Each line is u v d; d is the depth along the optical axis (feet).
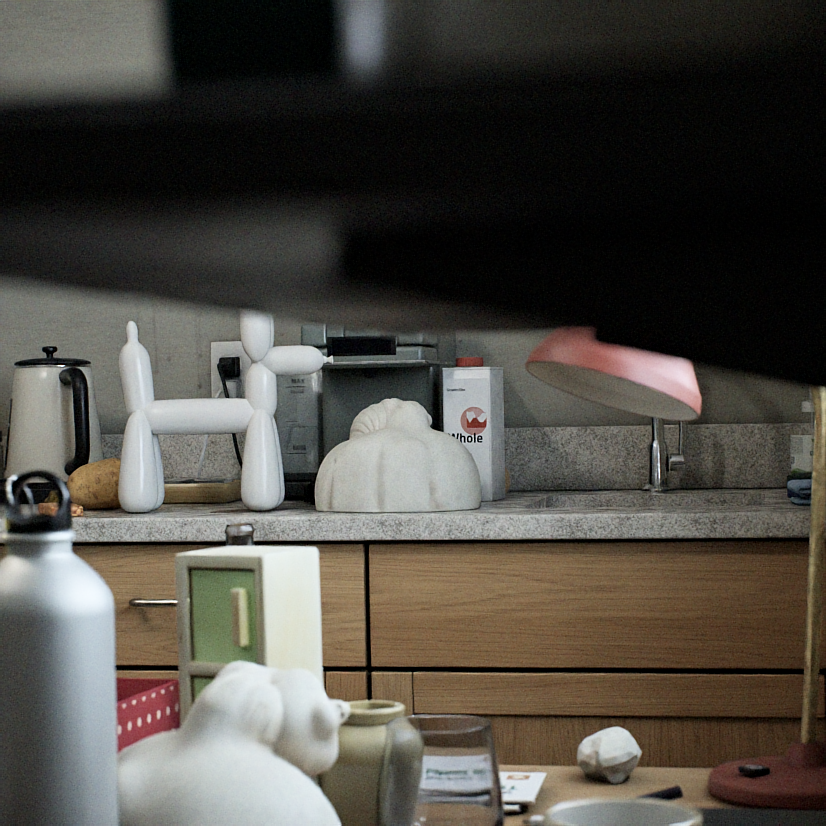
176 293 1.243
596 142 0.659
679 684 8.278
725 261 0.804
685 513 8.210
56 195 0.695
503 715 8.438
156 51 10.692
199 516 8.657
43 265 0.962
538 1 0.712
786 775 4.972
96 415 10.201
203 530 8.580
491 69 0.682
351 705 4.564
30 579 3.522
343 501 8.727
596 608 8.337
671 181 0.658
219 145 0.683
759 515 8.147
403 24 0.748
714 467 10.119
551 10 0.711
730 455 10.103
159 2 0.954
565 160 0.661
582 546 8.344
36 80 10.818
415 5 0.743
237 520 8.551
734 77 0.653
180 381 10.693
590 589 8.340
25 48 10.827
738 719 8.258
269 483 8.891
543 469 10.278
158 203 0.691
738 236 0.803
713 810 4.506
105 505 9.289
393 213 0.723
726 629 8.239
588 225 0.793
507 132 0.664
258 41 0.954
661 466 9.880
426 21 0.739
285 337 10.583
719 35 0.706
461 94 0.668
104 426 10.774
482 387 9.395
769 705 8.212
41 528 3.561
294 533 8.506
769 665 8.209
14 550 3.576
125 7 10.720
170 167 0.686
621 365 4.637
